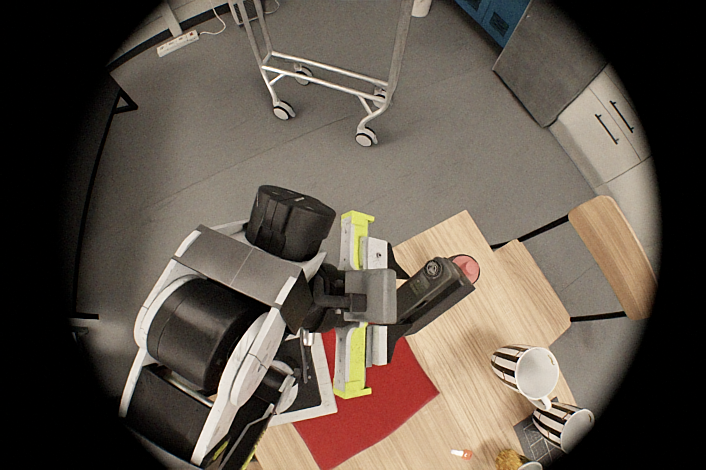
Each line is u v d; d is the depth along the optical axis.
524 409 0.540
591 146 1.366
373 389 0.544
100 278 1.281
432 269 0.293
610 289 1.367
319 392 0.520
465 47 1.811
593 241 0.683
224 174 1.468
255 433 0.300
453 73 1.730
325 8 1.875
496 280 0.618
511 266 0.925
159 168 1.466
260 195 0.183
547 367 0.477
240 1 0.993
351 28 1.816
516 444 0.518
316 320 0.226
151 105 1.589
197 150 1.504
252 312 0.161
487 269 0.624
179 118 1.563
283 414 0.512
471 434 0.525
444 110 1.639
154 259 1.325
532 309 0.886
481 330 0.586
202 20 1.800
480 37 1.854
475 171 1.529
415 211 1.448
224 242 0.154
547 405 0.443
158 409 0.127
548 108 1.478
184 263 0.142
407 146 1.556
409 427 0.527
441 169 1.524
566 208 1.492
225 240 0.155
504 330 0.587
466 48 1.808
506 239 1.425
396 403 0.537
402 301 0.314
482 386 0.553
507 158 1.564
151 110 1.578
